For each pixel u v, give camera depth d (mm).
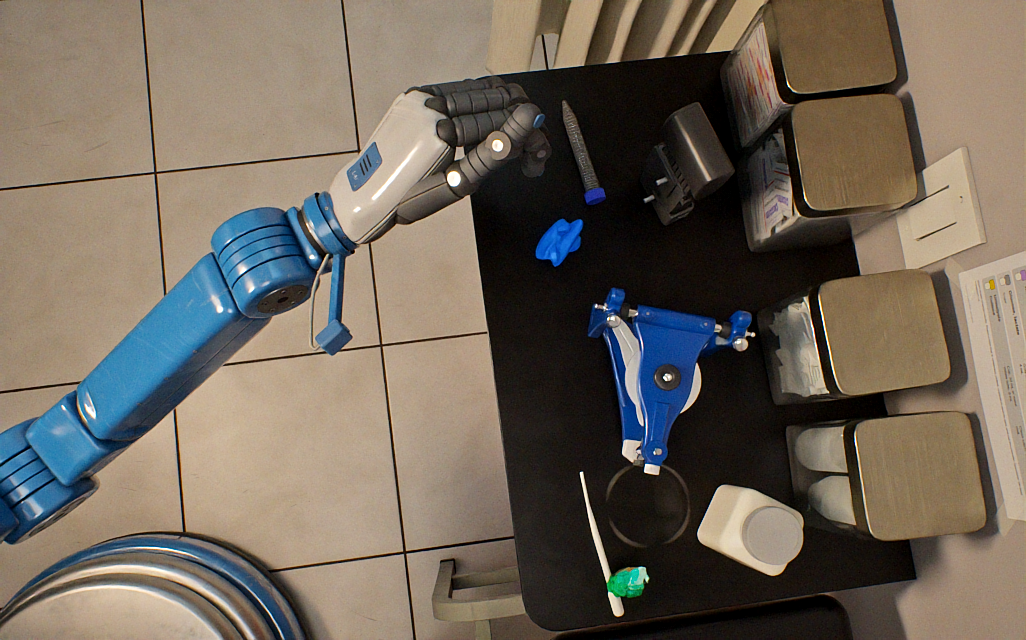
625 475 921
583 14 1282
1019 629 756
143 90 1892
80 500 1000
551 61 1951
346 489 1794
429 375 1836
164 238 1848
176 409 1799
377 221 774
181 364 850
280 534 1774
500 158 724
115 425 911
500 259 948
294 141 1893
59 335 1808
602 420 928
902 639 976
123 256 1838
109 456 954
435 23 1949
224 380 1812
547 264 950
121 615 1471
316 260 796
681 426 932
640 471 923
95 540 1754
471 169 737
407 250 1872
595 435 926
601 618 899
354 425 1813
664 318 806
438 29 1948
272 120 1897
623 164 970
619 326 872
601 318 836
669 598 905
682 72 989
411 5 1952
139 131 1878
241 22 1926
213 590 1551
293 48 1923
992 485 769
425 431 1819
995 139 706
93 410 918
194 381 901
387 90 1921
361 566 1774
